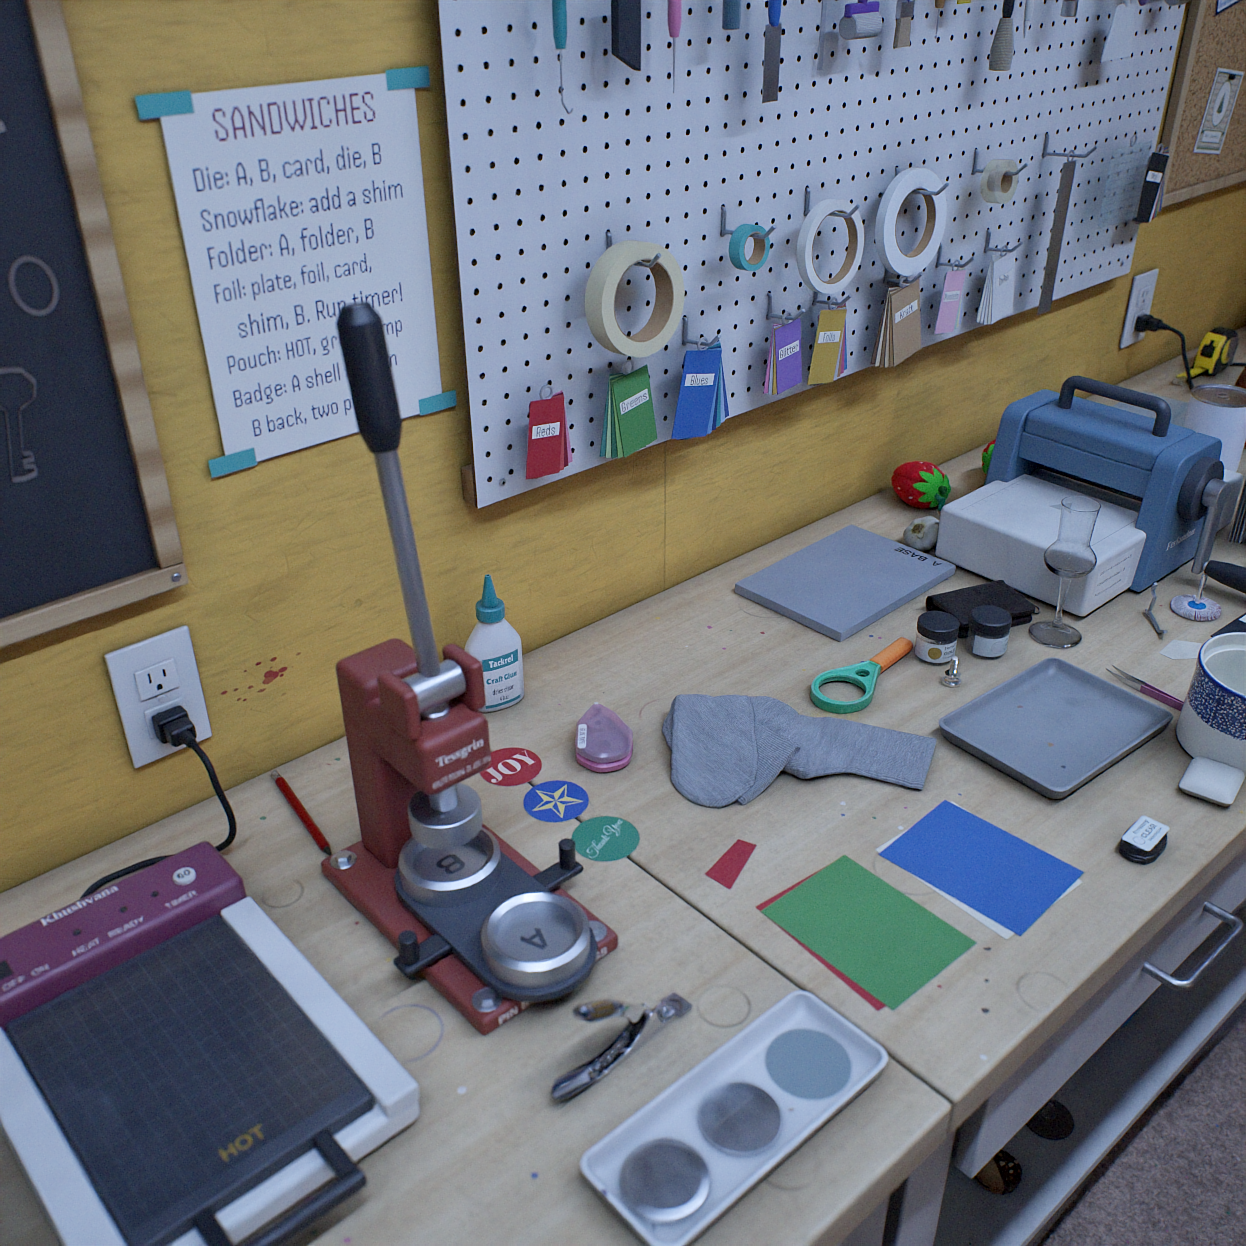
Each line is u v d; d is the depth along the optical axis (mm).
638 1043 864
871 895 997
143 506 957
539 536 1270
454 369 1118
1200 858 1033
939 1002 902
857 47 1272
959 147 1452
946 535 1459
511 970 871
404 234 1026
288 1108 779
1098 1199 1747
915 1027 882
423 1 965
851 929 964
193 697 1057
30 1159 753
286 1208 757
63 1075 803
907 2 1252
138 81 849
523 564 1270
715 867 1026
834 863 1029
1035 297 1695
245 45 888
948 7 1344
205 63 874
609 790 1116
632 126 1116
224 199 915
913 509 1613
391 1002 906
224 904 935
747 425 1426
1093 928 965
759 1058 855
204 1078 799
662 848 1048
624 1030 870
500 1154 797
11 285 833
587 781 1127
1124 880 1011
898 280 1437
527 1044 872
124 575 968
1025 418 1474
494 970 883
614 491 1319
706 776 1114
